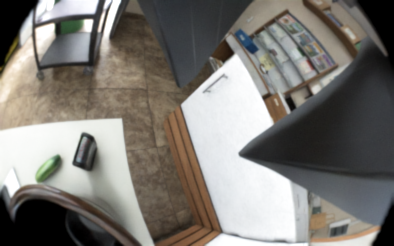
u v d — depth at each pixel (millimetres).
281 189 421
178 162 961
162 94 1359
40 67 365
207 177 757
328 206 1007
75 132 212
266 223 467
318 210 1068
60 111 630
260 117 474
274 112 1348
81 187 184
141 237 220
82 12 314
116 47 1149
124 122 1003
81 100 785
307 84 1191
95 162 227
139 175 935
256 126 492
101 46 1015
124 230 80
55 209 92
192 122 802
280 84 1632
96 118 848
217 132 657
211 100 660
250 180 535
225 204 666
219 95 616
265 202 477
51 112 563
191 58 54
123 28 1296
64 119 648
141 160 991
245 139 539
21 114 283
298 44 1225
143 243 214
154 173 1019
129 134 999
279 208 422
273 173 449
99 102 897
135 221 231
